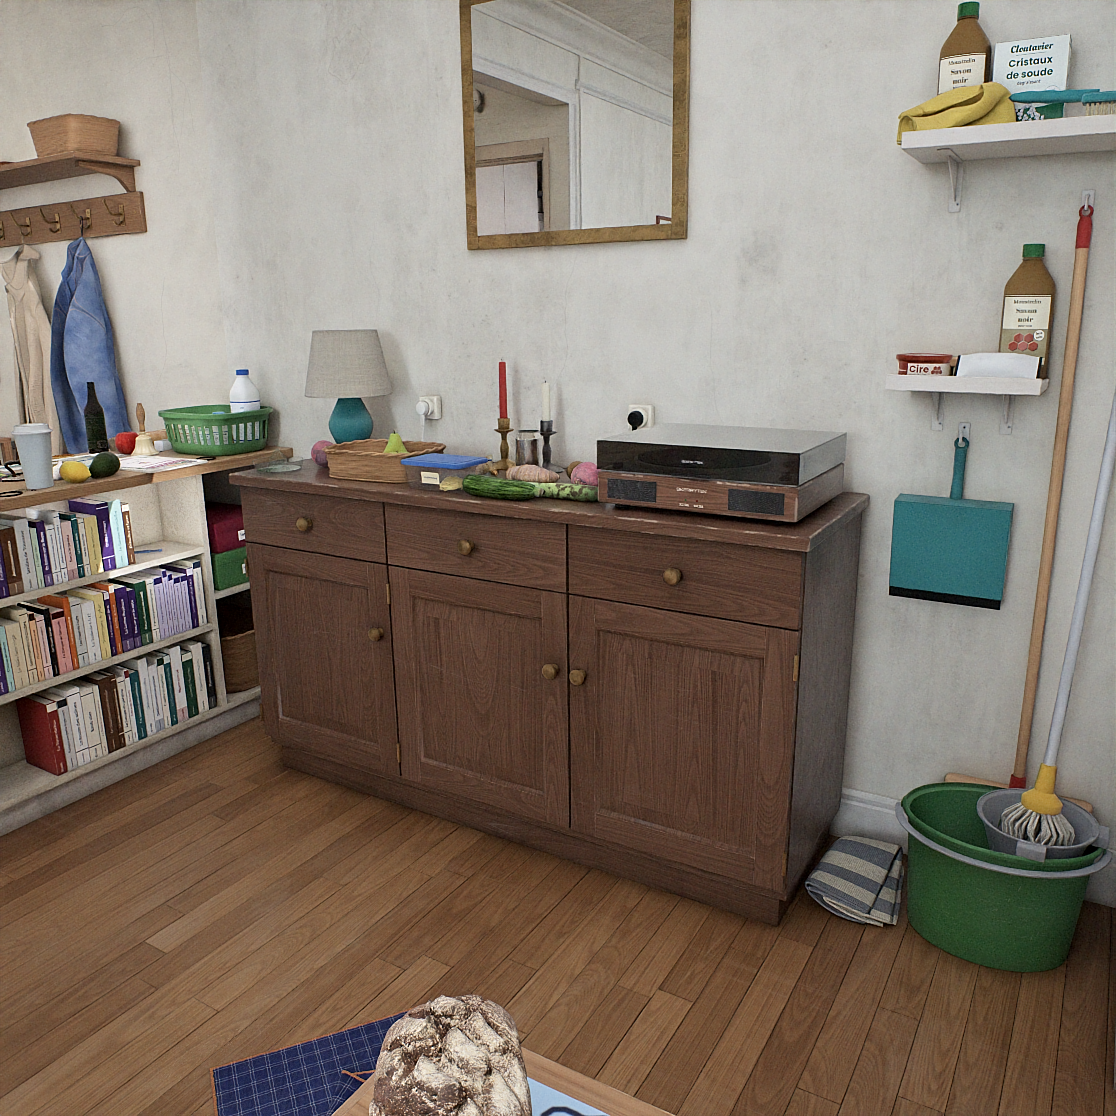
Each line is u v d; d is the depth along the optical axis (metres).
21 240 3.429
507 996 1.748
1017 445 1.881
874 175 1.904
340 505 2.254
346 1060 1.595
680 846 1.966
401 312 2.611
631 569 1.876
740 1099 1.505
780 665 1.756
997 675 2.002
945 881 1.807
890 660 2.117
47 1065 1.581
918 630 2.069
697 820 1.931
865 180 1.915
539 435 2.269
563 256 2.313
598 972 1.810
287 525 2.367
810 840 2.010
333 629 2.367
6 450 3.756
